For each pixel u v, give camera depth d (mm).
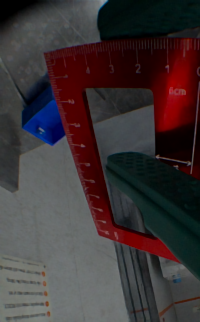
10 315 424
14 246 496
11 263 468
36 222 614
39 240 610
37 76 284
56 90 72
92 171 100
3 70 249
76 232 880
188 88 55
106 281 1089
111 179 80
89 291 865
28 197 596
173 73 53
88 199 119
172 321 3877
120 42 51
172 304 4797
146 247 131
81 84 66
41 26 208
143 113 1408
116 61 56
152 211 58
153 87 59
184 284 5116
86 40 249
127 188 69
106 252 1205
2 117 337
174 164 79
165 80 56
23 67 260
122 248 4125
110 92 356
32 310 500
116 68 58
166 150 75
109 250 1268
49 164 765
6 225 482
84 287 830
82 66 61
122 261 4540
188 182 60
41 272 578
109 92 356
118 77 60
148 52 51
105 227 134
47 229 667
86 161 96
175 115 64
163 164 71
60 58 60
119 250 4219
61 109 78
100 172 99
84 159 96
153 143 1751
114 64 57
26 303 485
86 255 926
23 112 331
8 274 450
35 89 307
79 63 60
